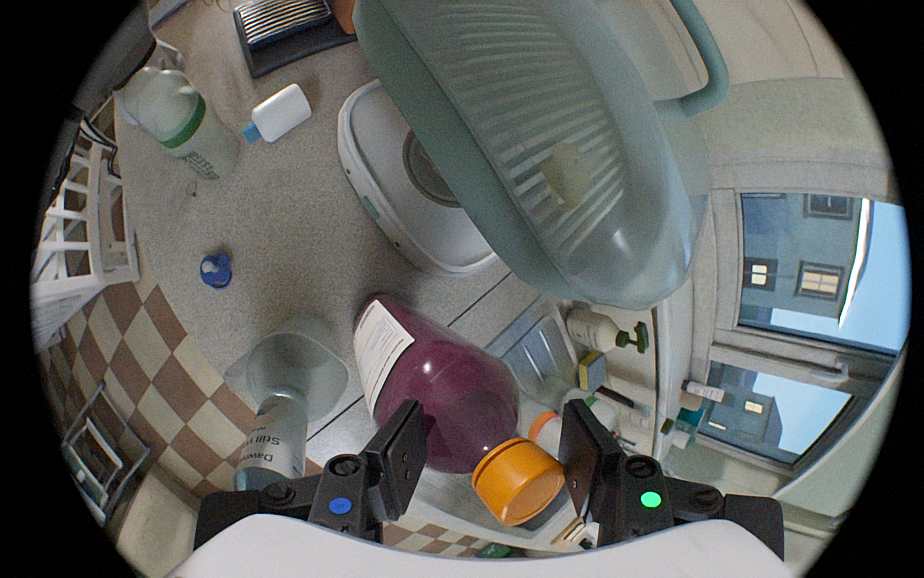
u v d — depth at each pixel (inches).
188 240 6.91
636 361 19.62
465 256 11.53
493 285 15.54
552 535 27.73
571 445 2.97
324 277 10.82
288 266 9.88
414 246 10.13
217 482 27.31
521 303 16.79
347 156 8.40
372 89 8.29
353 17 2.76
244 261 8.71
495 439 4.65
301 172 9.56
